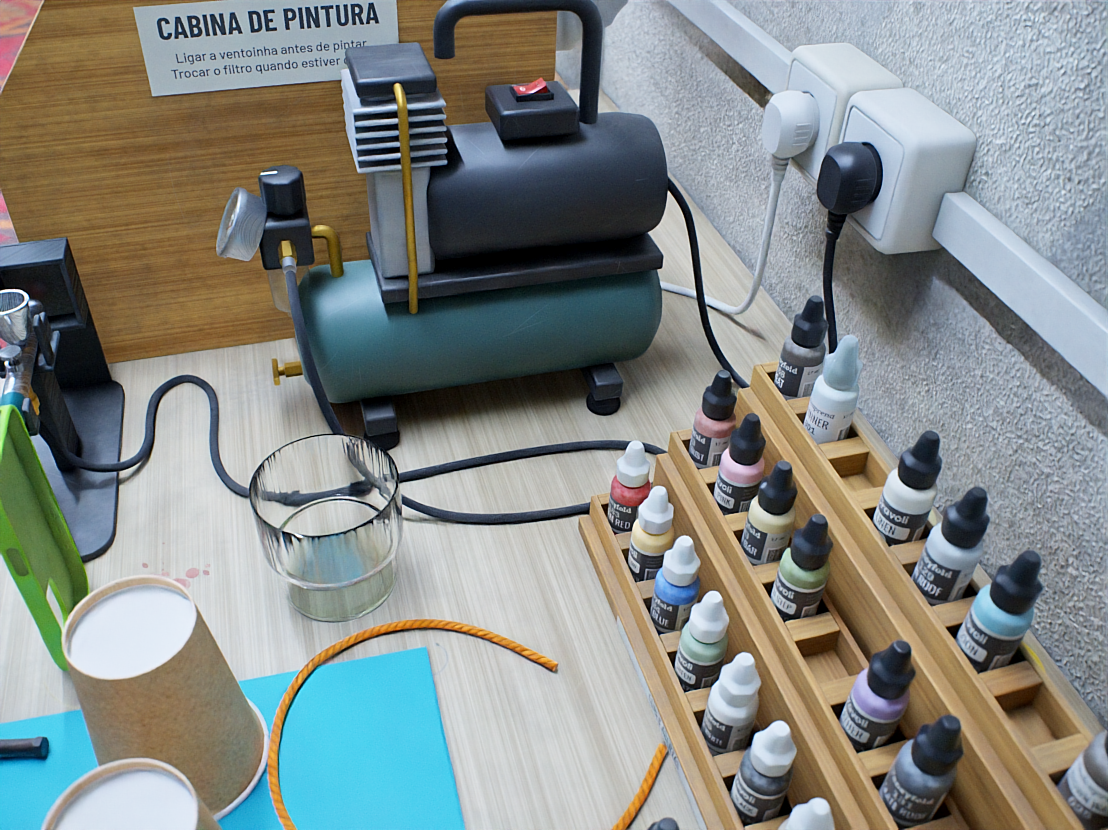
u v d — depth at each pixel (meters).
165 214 0.710
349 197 0.743
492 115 0.631
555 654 0.582
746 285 0.897
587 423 0.742
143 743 0.446
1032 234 0.560
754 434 0.544
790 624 0.511
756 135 0.870
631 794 0.516
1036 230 0.556
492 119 0.633
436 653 0.580
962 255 0.600
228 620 0.591
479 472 0.698
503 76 0.715
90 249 0.710
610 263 0.684
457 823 0.497
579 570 0.632
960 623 0.459
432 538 0.649
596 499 0.639
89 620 0.454
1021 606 0.417
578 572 0.631
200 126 0.676
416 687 0.558
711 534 0.583
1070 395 0.551
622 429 0.738
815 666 0.513
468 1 0.575
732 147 0.920
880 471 0.542
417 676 0.563
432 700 0.551
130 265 0.727
